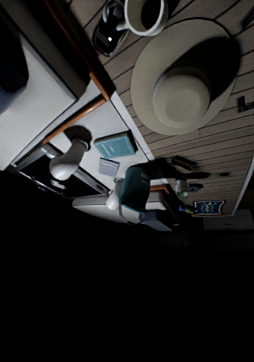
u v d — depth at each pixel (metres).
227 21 0.226
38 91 0.335
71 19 0.261
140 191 0.689
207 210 1.193
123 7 0.216
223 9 0.215
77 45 0.298
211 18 0.227
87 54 0.333
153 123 0.494
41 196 2.422
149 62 0.321
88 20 0.261
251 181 1.563
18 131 0.500
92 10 0.245
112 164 0.786
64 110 0.394
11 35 0.223
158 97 0.331
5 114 0.424
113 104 0.467
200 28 0.240
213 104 0.382
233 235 2.716
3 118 0.443
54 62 0.289
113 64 0.346
